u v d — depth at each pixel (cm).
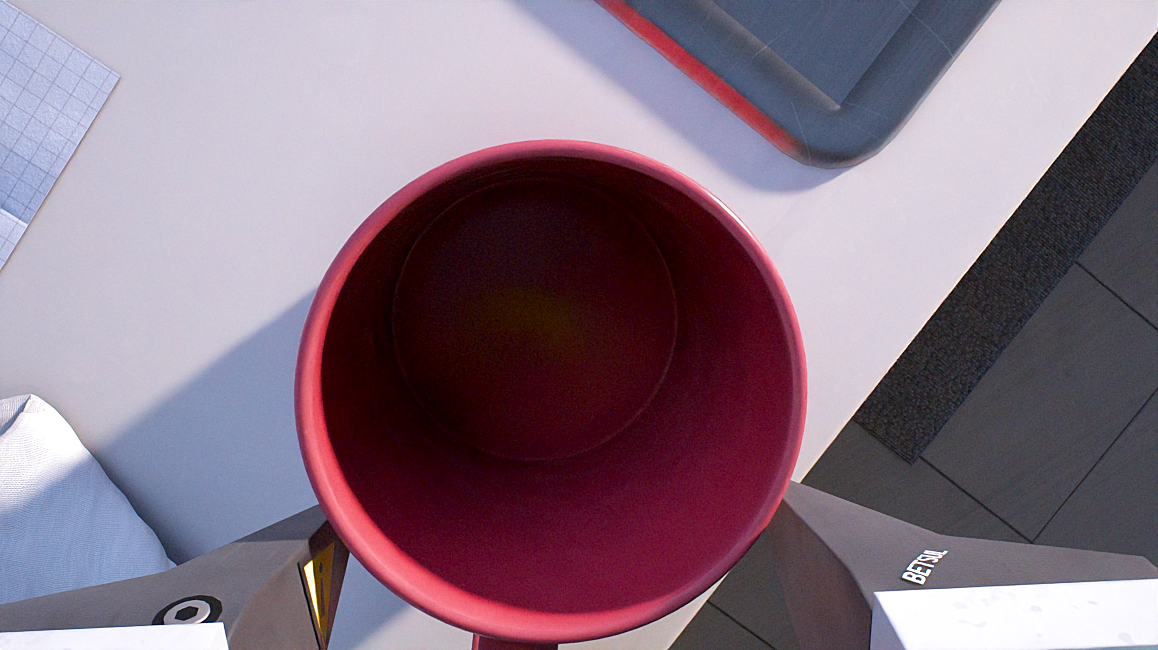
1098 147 115.2
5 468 21.5
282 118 22.3
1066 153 115.0
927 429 118.5
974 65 23.2
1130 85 114.4
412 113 22.5
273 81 22.2
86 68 21.8
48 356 22.7
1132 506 122.5
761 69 22.5
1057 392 119.7
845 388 24.1
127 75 22.0
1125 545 123.1
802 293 23.7
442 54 22.4
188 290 22.7
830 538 12.5
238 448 23.3
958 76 23.2
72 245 22.4
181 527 23.4
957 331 117.1
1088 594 10.1
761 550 119.9
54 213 22.3
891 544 12.1
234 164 22.4
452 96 22.5
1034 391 119.5
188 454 23.2
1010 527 121.9
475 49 22.4
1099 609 9.9
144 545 21.8
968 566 11.1
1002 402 119.4
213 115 22.2
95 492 22.0
